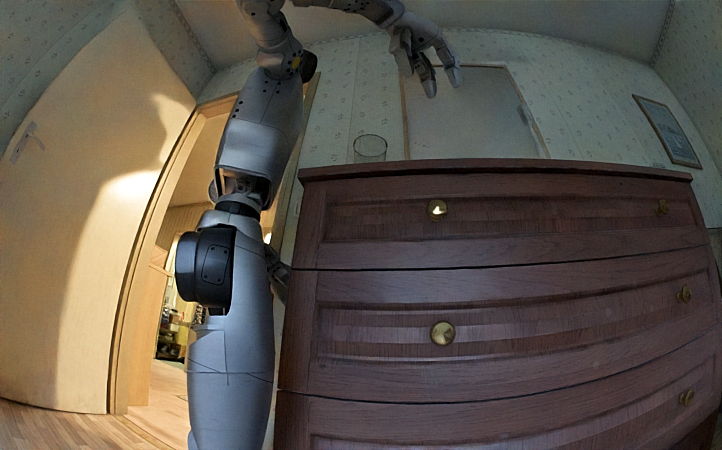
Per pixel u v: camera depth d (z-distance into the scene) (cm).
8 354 33.0
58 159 67.7
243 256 29.1
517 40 136.8
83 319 78.8
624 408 22.2
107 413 78.0
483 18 140.8
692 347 19.3
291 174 114.6
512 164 42.9
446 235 42.1
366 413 32.3
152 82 118.1
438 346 34.8
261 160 44.6
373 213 45.8
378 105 125.2
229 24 154.1
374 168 48.0
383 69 139.0
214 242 28.7
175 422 108.7
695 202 29.4
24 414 26.8
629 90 103.0
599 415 23.4
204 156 299.1
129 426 77.3
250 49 176.8
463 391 31.1
